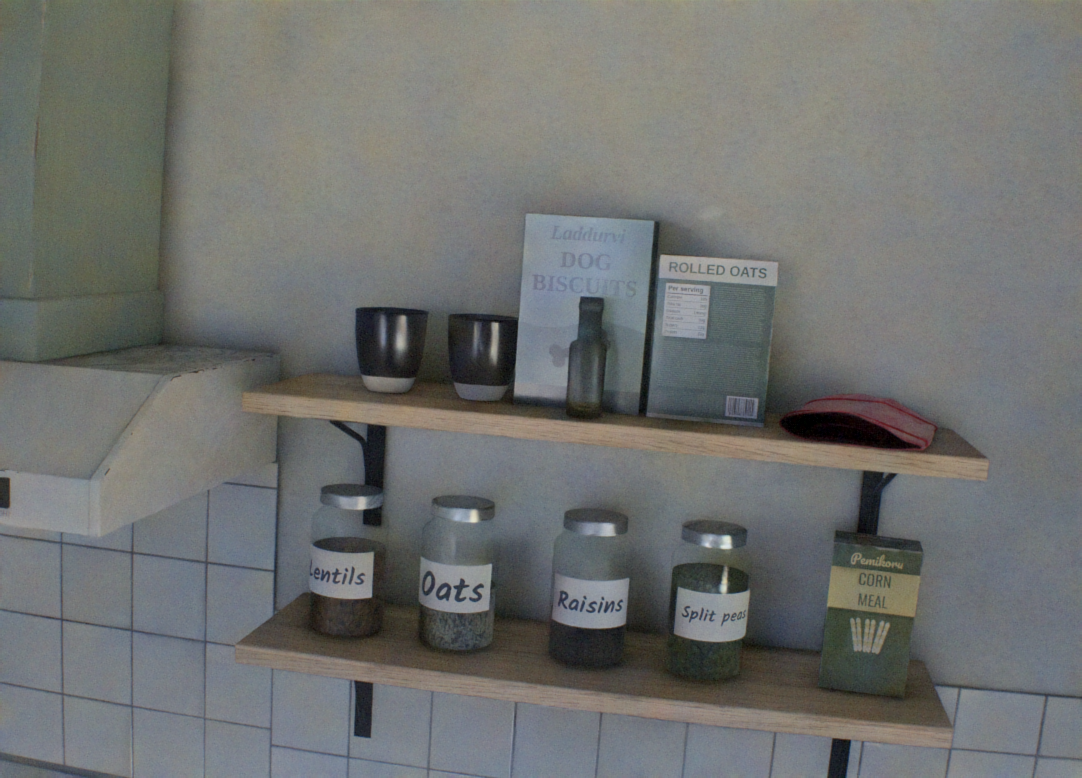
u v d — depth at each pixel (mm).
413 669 1333
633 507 1508
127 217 1473
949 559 1451
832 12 1401
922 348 1429
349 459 1561
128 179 1465
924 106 1396
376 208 1518
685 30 1432
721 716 1281
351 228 1526
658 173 1457
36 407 1215
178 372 1292
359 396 1347
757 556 1489
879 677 1331
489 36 1471
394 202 1513
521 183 1485
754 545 1488
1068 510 1420
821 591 1481
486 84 1478
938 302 1419
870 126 1409
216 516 1594
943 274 1415
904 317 1428
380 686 1583
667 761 1531
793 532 1479
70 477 1122
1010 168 1388
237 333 1567
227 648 1613
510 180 1487
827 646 1343
